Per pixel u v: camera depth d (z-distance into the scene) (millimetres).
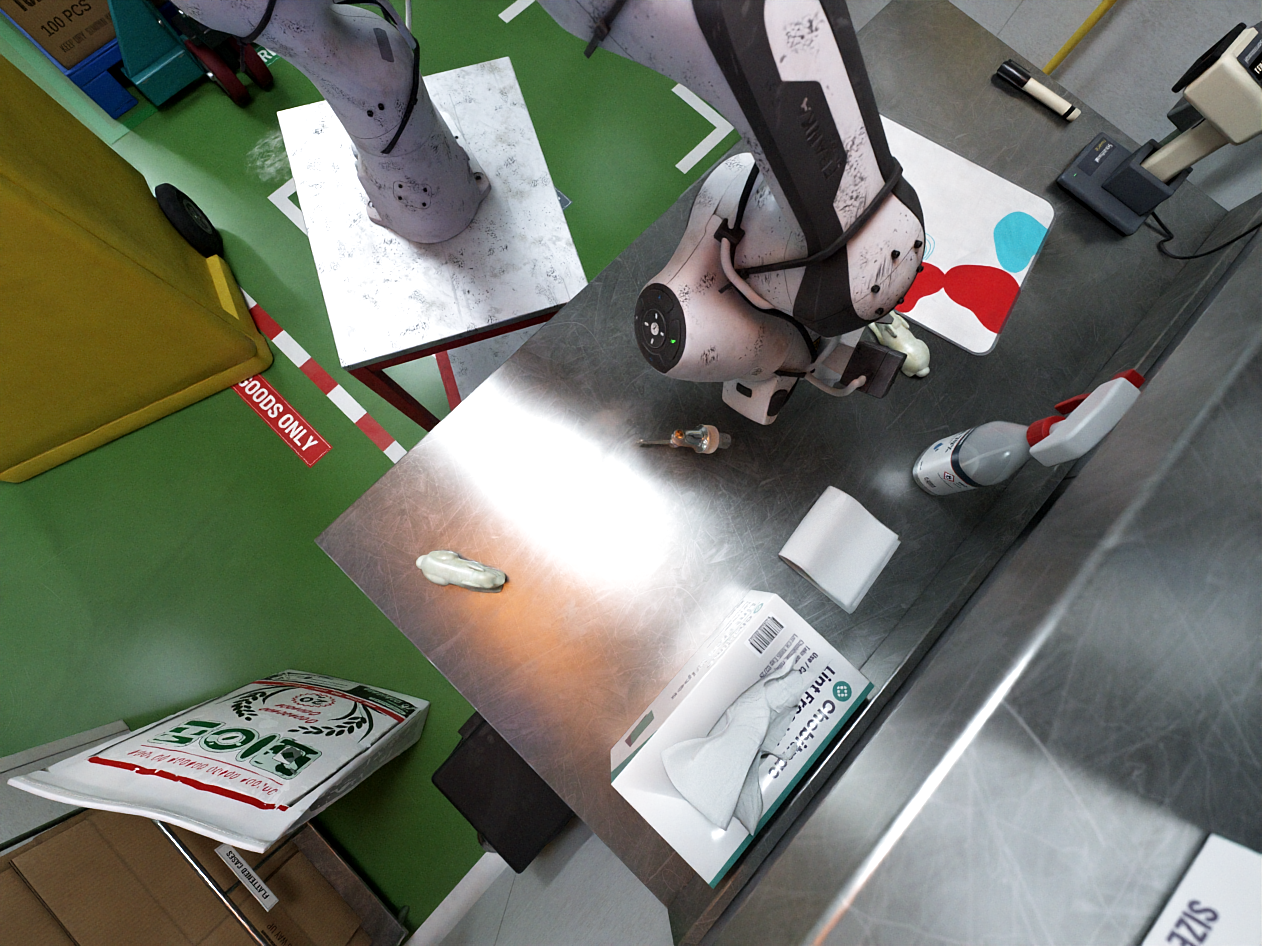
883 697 527
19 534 1426
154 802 781
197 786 832
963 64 746
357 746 1055
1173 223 710
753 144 255
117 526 1439
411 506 604
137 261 1107
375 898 1225
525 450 621
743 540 611
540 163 765
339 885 1227
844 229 288
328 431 1508
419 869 1314
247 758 906
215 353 1367
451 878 1313
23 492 1446
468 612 585
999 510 606
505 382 636
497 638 581
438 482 611
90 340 1152
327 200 742
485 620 584
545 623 586
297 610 1416
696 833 471
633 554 604
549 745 563
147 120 1669
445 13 1784
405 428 1517
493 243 739
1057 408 495
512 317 720
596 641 585
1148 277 694
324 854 1238
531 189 756
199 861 1068
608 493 615
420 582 589
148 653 1383
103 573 1415
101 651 1379
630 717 572
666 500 616
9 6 1358
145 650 1384
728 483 623
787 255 326
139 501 1453
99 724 1348
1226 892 111
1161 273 696
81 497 1449
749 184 334
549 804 934
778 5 209
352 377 1539
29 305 1018
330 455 1495
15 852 894
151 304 1147
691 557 605
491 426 625
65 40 1474
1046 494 572
